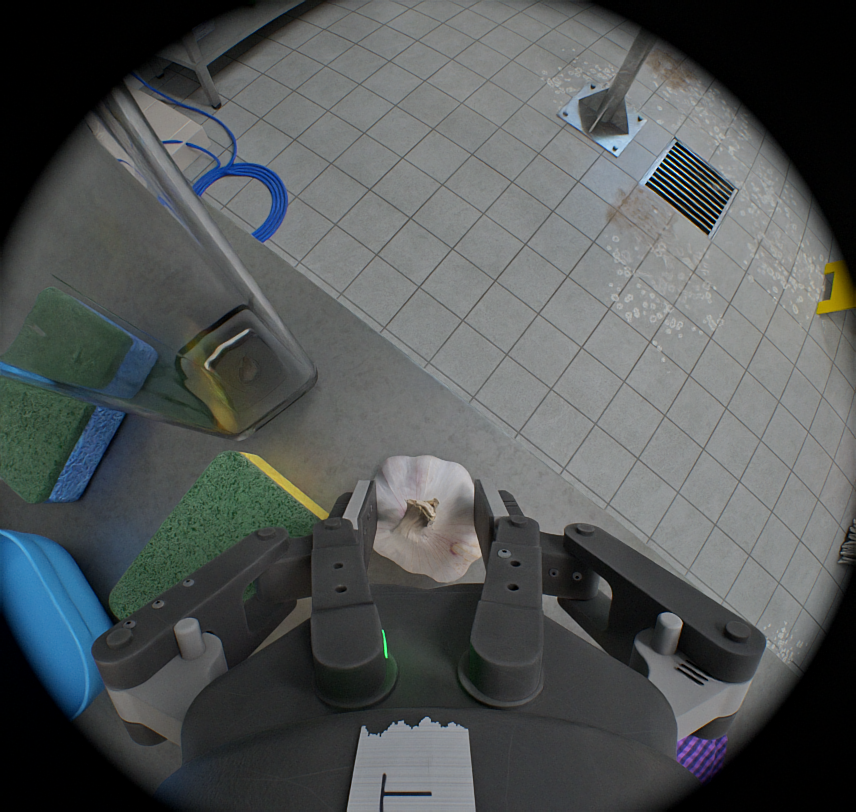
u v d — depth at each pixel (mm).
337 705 59
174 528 168
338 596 79
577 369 1128
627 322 1157
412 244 1153
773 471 1121
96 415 182
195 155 1147
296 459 207
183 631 75
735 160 1284
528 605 75
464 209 1179
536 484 211
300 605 197
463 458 211
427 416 213
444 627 78
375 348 217
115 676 65
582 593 111
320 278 1124
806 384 1170
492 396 1104
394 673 66
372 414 212
